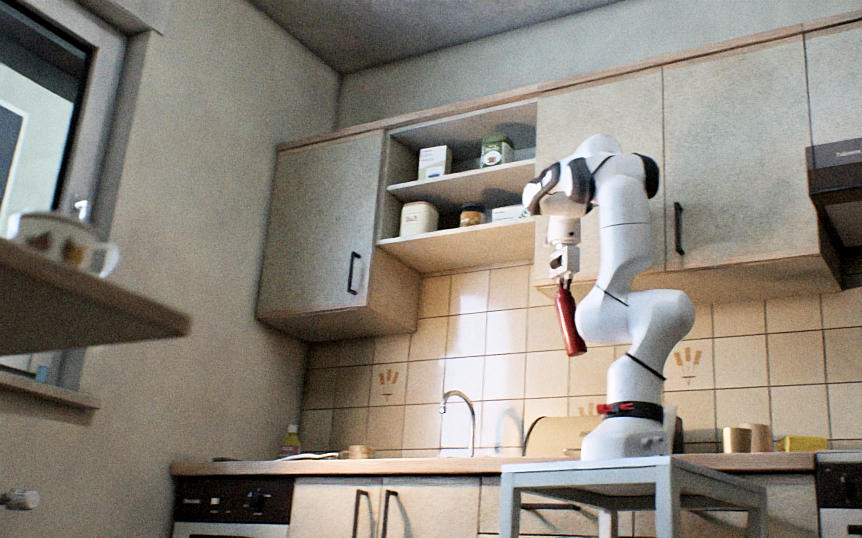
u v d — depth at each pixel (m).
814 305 2.709
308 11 3.616
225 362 3.233
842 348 2.632
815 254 2.446
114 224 2.898
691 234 2.635
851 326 2.639
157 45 3.145
